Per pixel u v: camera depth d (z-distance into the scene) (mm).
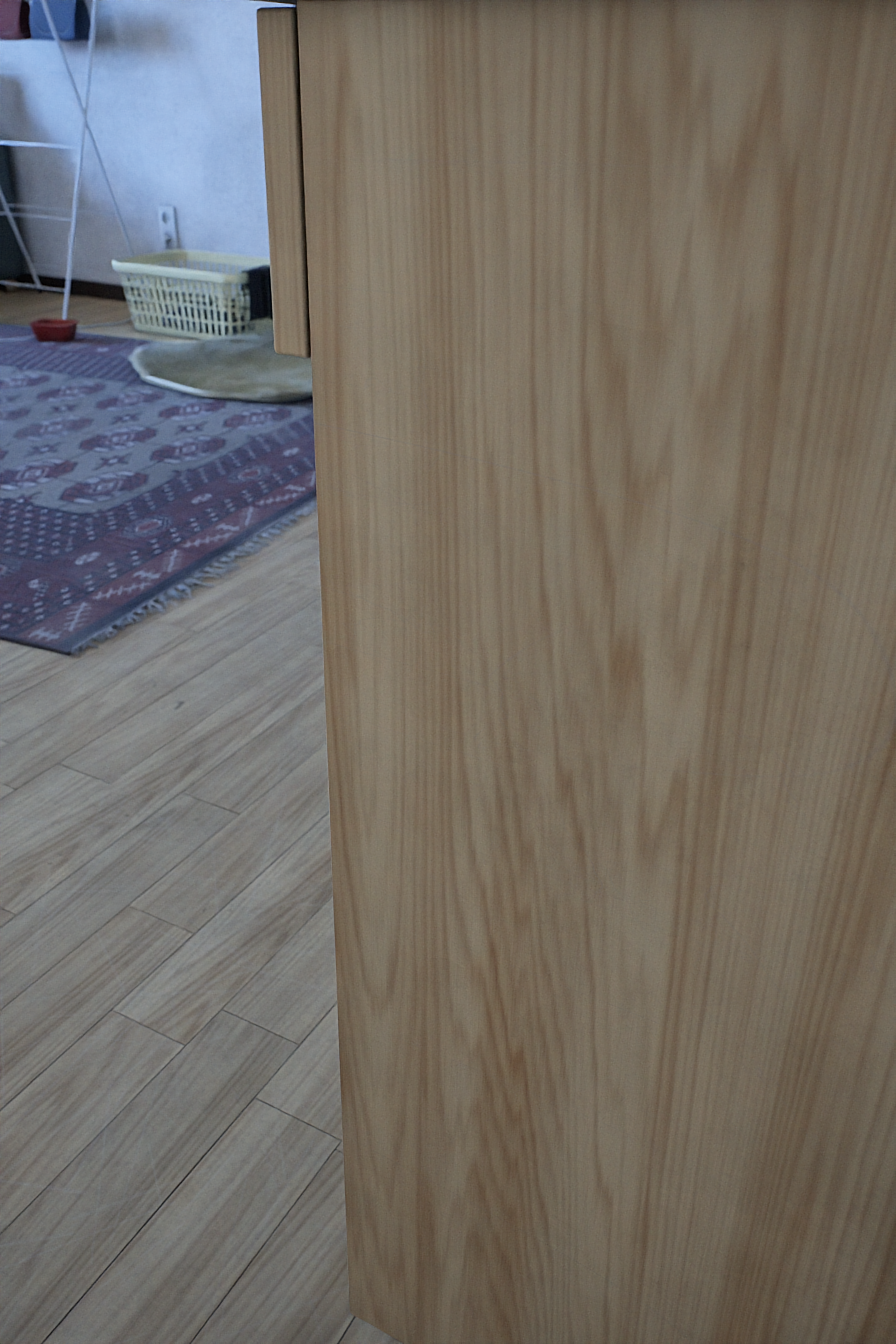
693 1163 544
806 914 453
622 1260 601
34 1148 973
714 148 352
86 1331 833
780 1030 484
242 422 2980
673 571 419
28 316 4244
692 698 437
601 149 368
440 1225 670
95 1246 893
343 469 473
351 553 490
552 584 447
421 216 409
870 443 366
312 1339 830
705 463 395
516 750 491
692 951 490
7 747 1548
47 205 4554
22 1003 1124
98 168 4354
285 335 461
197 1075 1047
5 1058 1061
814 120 335
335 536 490
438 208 404
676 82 349
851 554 384
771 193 349
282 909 1256
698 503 403
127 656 1793
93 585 2023
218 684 1716
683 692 438
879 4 316
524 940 537
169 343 3635
